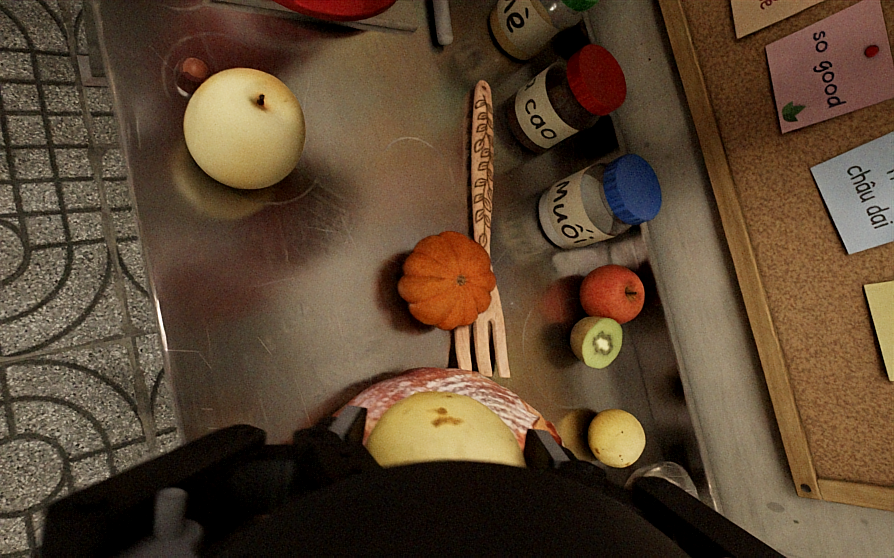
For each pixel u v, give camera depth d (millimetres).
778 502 495
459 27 537
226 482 126
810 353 440
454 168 498
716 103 471
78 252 993
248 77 323
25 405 909
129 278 1030
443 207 483
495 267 502
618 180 460
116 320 1005
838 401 428
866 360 407
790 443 461
